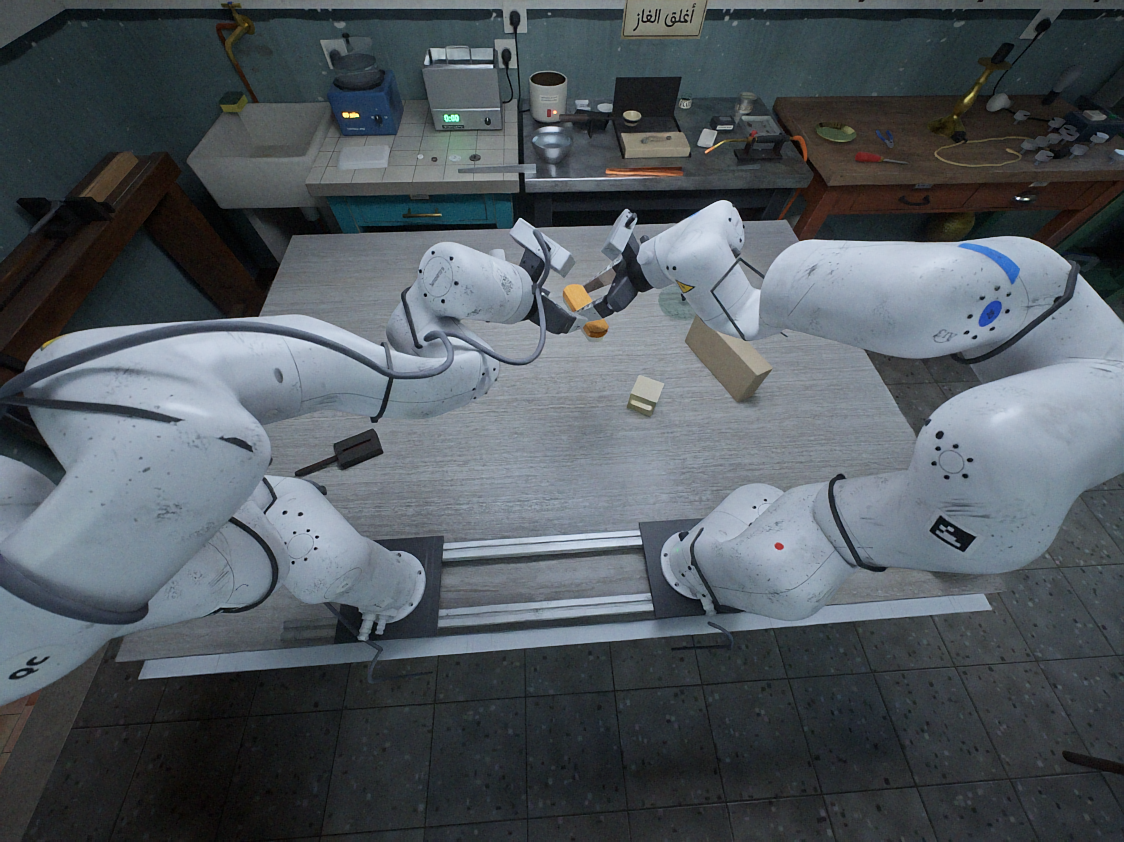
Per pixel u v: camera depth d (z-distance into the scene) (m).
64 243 1.160
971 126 1.555
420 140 1.442
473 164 1.365
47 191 1.261
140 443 0.201
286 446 0.926
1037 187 1.487
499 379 1.032
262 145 1.676
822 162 1.420
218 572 0.356
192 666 0.708
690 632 0.746
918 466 0.281
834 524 0.374
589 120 1.437
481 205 1.426
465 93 1.372
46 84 1.271
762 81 1.618
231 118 1.544
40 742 1.243
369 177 1.316
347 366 0.335
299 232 1.878
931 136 1.510
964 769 1.241
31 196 1.220
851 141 1.482
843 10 1.449
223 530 0.382
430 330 0.426
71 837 1.137
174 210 1.463
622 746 1.258
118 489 0.197
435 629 0.708
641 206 1.463
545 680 1.344
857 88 1.658
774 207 1.489
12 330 0.974
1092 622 1.457
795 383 1.038
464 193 1.351
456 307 0.409
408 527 0.835
